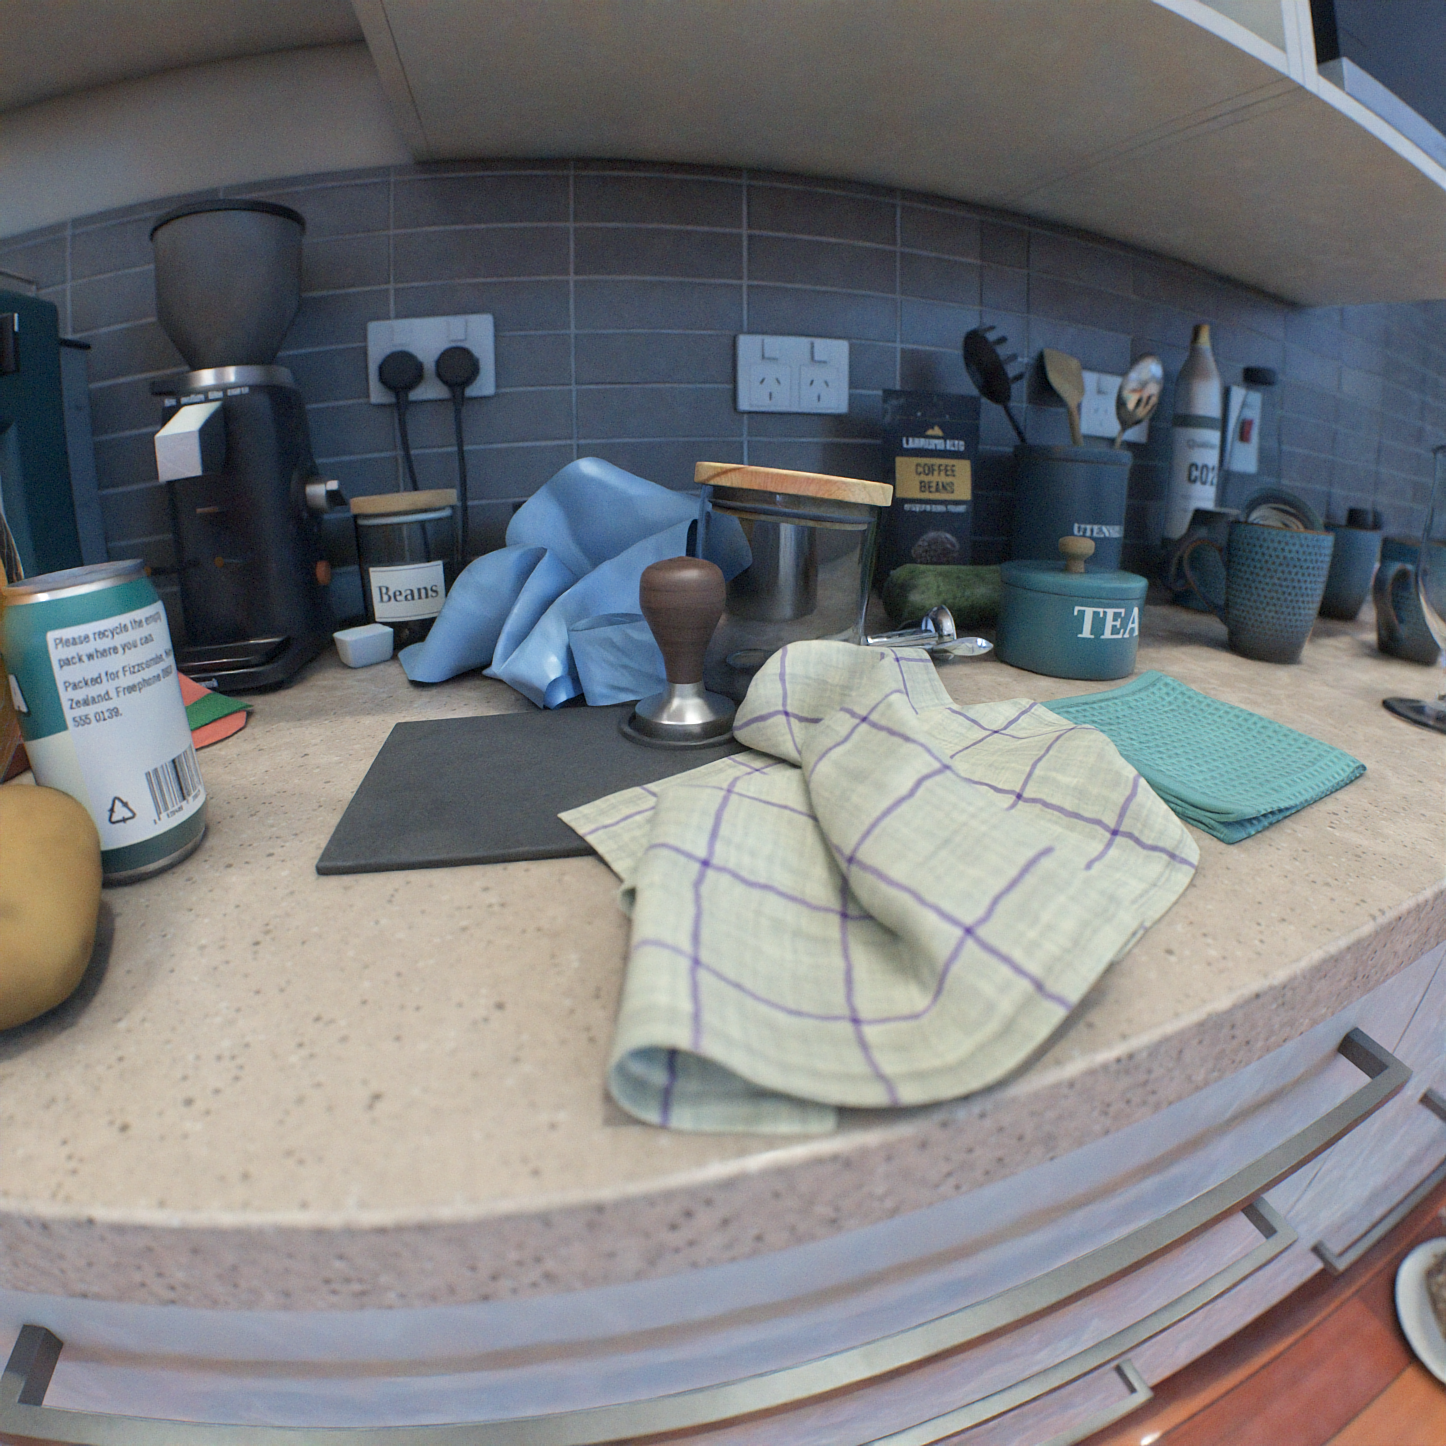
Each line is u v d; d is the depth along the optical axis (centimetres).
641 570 42.7
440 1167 12.8
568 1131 14.0
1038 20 30.8
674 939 16.9
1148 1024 16.2
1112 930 16.0
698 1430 15.4
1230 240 61.8
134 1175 11.0
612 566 42.5
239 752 33.7
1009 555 79.6
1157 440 80.0
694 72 40.7
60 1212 9.7
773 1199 13.8
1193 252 68.6
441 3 29.3
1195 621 63.6
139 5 31.7
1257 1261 27.7
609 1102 14.8
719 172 58.5
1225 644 55.0
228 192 47.5
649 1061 15.6
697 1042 13.5
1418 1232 68.2
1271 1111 27.0
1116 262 70.9
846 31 34.8
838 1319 21.9
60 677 18.3
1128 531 83.1
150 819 21.4
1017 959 16.3
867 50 37.0
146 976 17.1
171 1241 10.4
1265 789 27.1
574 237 57.6
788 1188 13.8
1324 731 35.4
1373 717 37.4
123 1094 13.0
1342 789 28.2
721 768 30.8
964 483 66.1
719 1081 15.4
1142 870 23.0
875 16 32.8
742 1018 15.6
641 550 42.7
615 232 58.4
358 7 27.9
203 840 25.0
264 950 19.0
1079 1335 32.3
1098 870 23.2
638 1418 15.3
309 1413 17.5
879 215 63.3
